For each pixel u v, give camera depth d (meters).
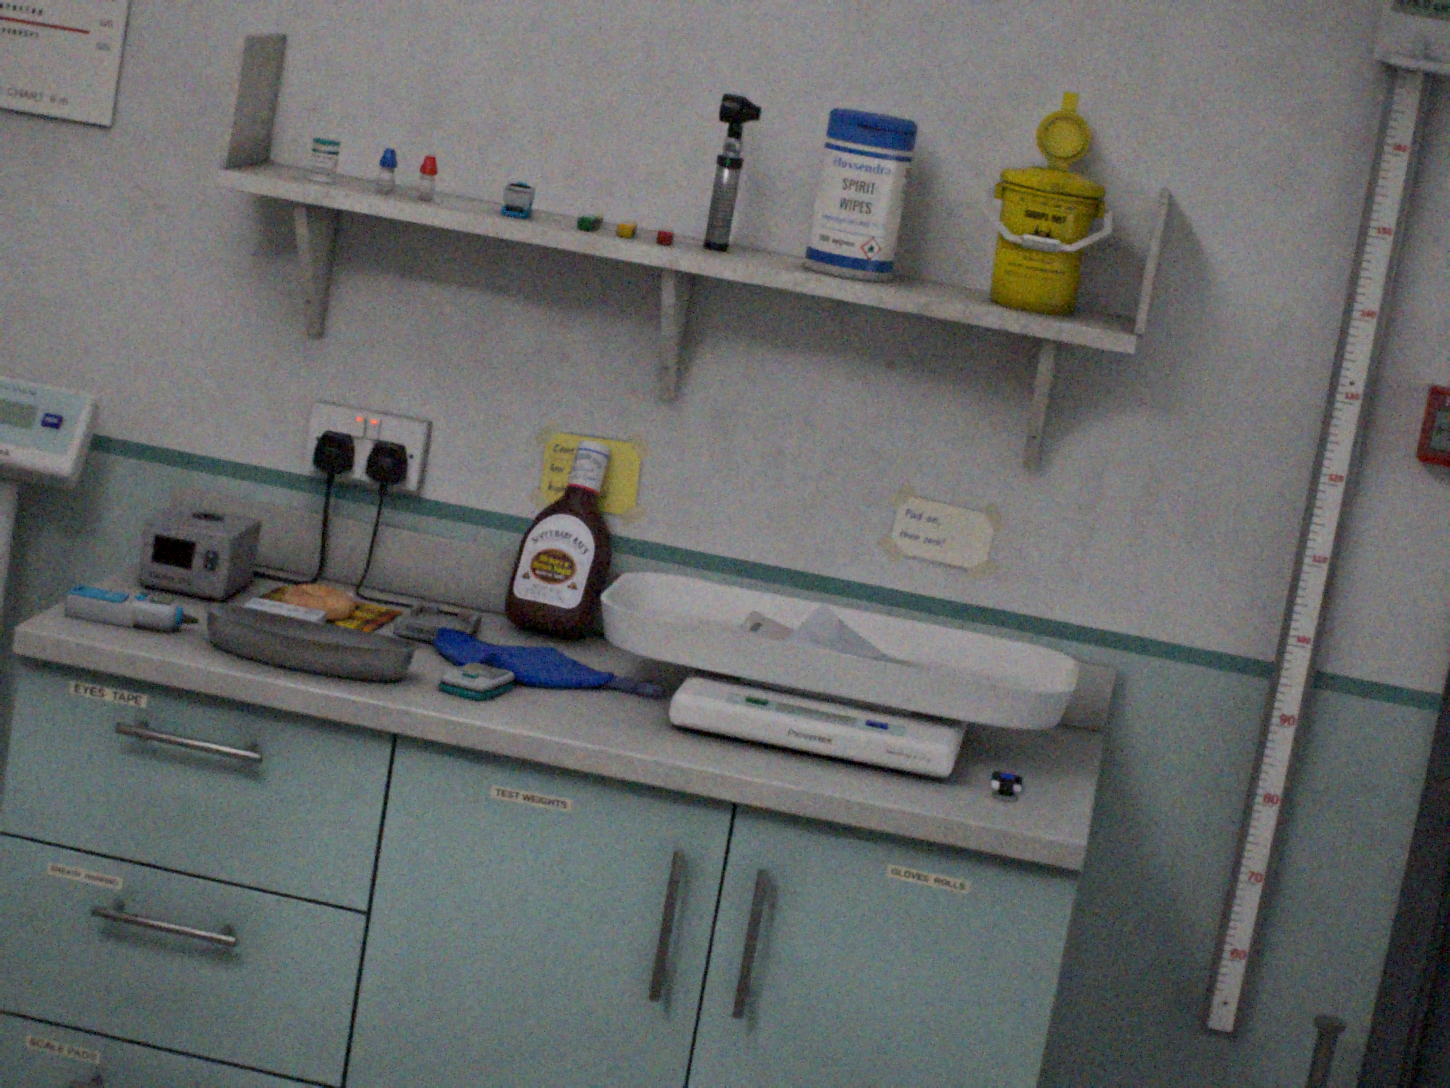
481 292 4.138
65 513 4.263
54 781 3.738
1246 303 3.999
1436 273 3.959
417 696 3.686
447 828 3.676
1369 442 4.002
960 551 4.094
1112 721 4.101
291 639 3.688
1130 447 4.046
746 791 3.587
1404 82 3.900
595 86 4.078
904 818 3.566
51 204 4.204
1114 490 4.057
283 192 3.949
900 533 4.102
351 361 4.176
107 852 3.741
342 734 3.678
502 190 4.114
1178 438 4.036
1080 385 4.044
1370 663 4.042
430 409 4.170
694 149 4.071
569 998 3.685
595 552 4.062
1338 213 3.966
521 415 4.154
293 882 3.713
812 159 4.051
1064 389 4.048
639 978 3.669
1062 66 3.989
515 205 3.961
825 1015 3.644
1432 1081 4.183
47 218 4.208
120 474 4.244
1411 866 4.062
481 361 4.151
